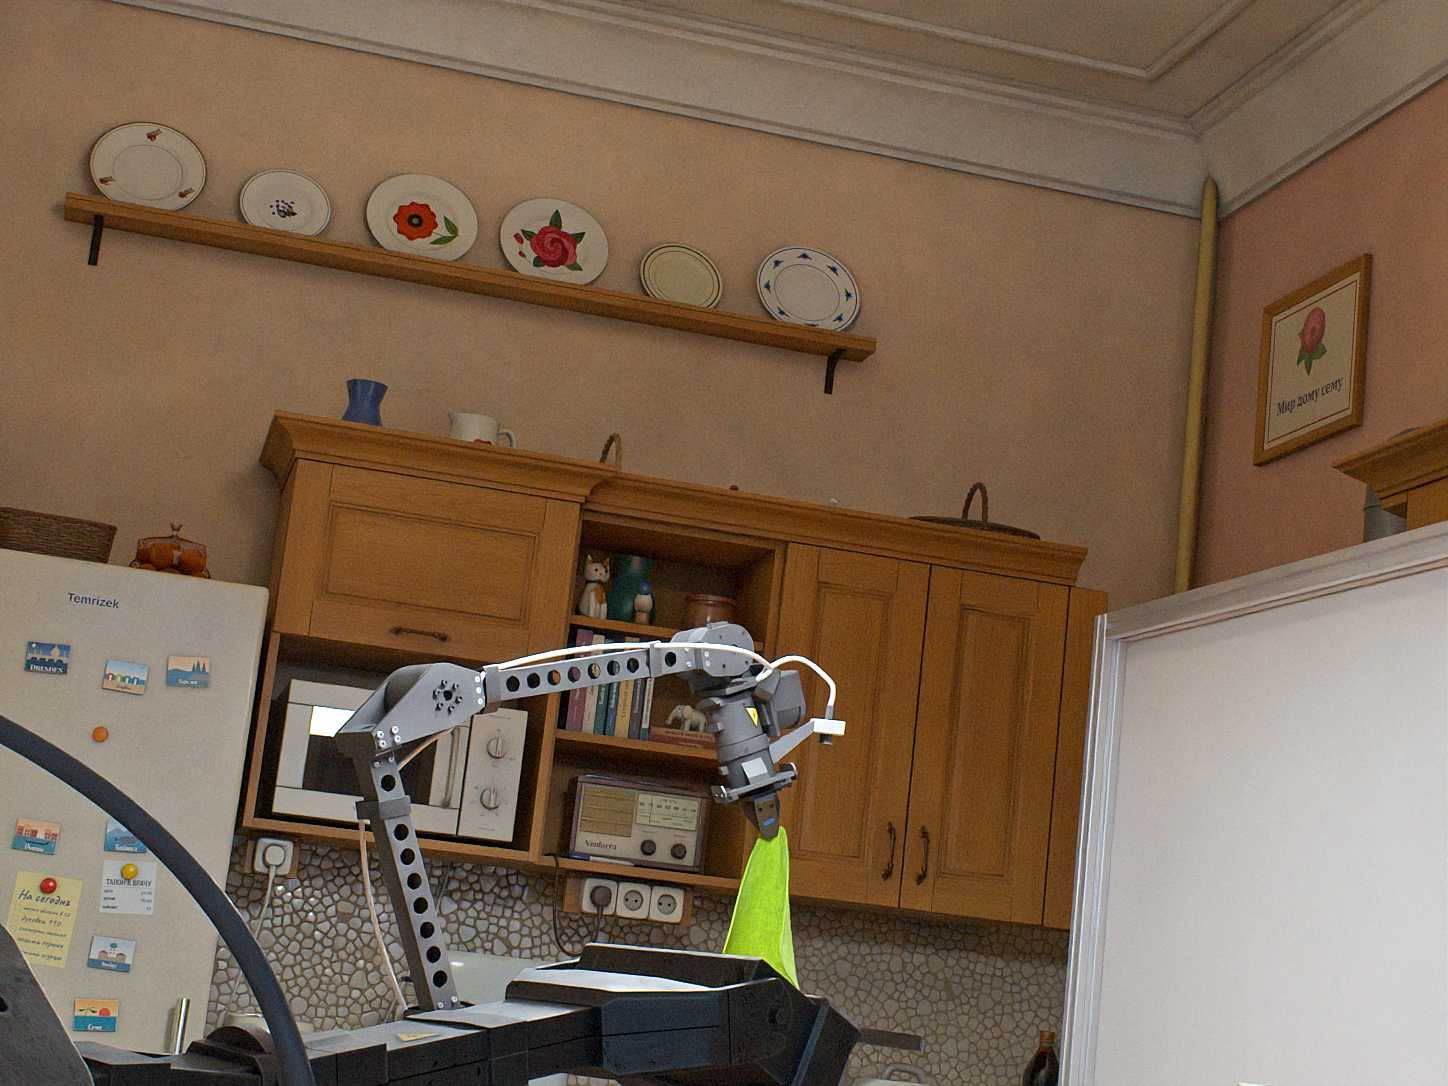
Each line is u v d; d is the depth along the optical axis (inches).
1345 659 120.10
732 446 205.78
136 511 192.01
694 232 208.11
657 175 208.11
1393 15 185.36
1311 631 123.67
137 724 164.37
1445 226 180.88
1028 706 193.97
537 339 202.90
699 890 195.26
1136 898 137.32
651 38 205.60
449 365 200.57
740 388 206.83
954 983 202.50
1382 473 154.10
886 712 190.77
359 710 100.48
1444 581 112.89
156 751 164.39
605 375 203.91
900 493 209.01
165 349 194.73
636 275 206.10
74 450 191.55
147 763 164.11
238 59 200.27
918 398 210.92
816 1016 34.79
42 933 160.54
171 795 164.17
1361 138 196.43
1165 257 219.46
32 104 195.25
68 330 192.99
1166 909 133.69
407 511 181.61
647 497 187.77
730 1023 33.10
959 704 192.77
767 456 206.44
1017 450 212.52
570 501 185.17
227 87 199.63
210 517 193.43
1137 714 140.96
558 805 195.91
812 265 210.13
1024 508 211.78
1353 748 118.06
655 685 199.66
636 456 203.43
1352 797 117.43
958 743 192.10
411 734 98.49
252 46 200.76
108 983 161.10
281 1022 14.39
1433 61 184.25
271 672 177.03
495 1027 31.32
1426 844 110.81
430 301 201.06
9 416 190.69
